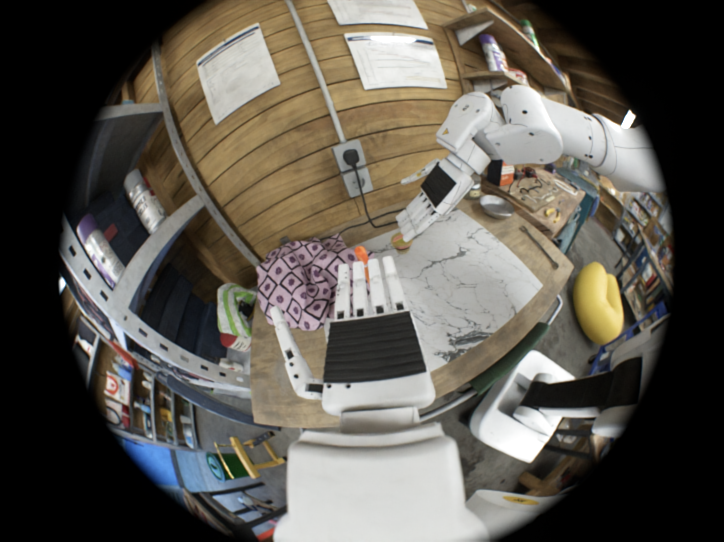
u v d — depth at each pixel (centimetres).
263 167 34.8
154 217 12.2
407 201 54.5
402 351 10.0
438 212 24.7
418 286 30.9
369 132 37.2
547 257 23.3
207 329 34.6
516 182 43.4
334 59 17.8
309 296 34.4
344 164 37.5
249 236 47.2
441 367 19.8
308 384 9.6
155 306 14.9
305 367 11.0
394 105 32.1
